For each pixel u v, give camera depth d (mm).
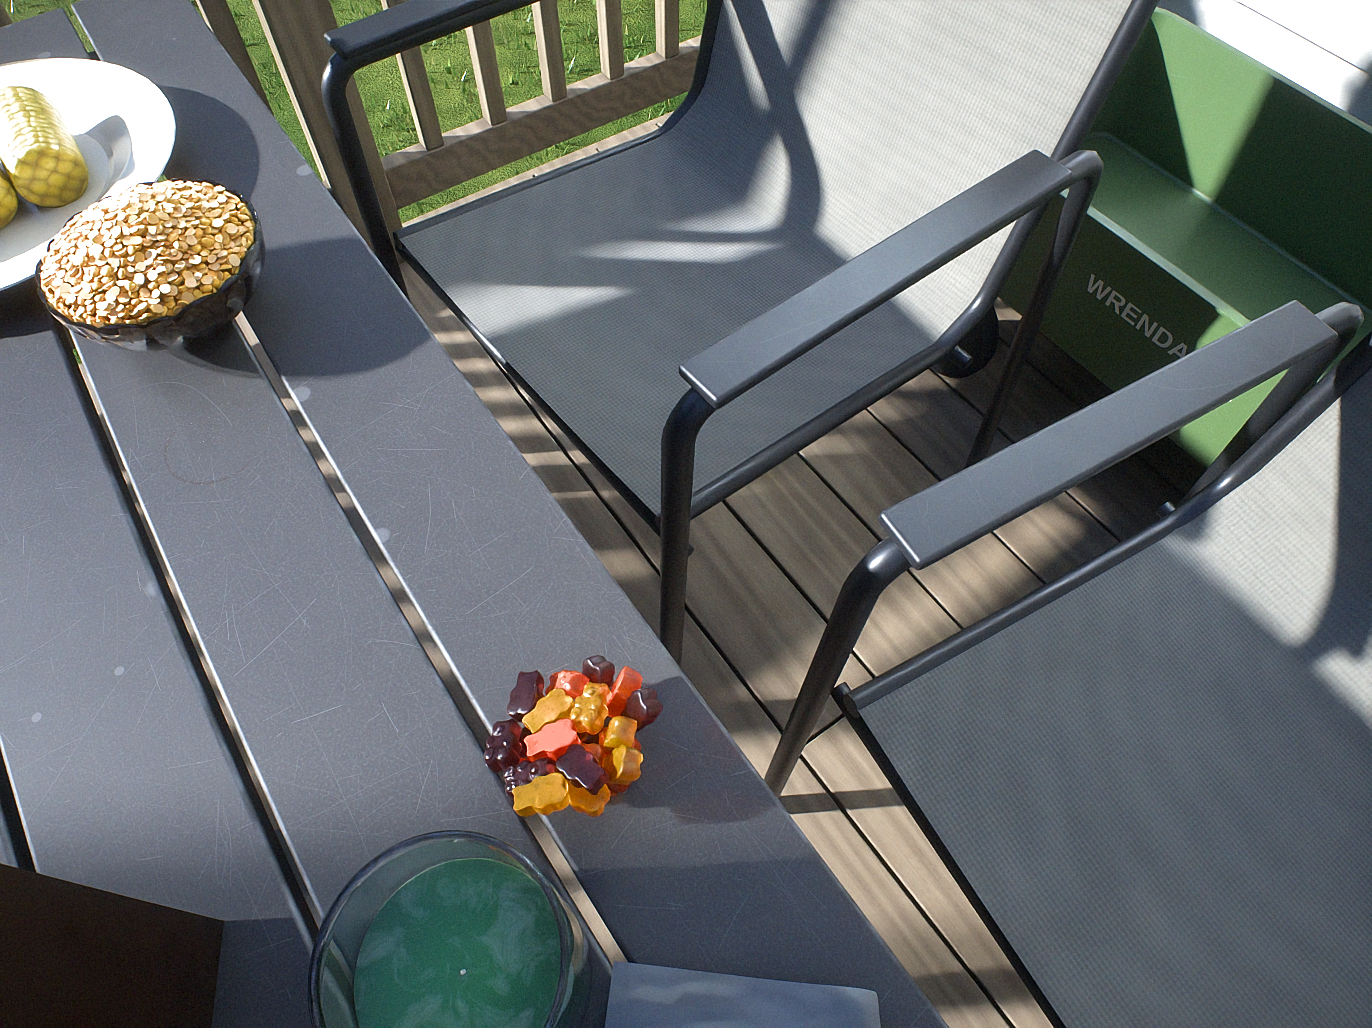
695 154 1109
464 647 407
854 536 1275
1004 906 619
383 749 381
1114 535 1287
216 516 444
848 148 985
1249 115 1257
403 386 491
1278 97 1213
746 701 1140
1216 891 638
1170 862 647
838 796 1075
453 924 296
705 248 1018
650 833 364
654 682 399
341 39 808
